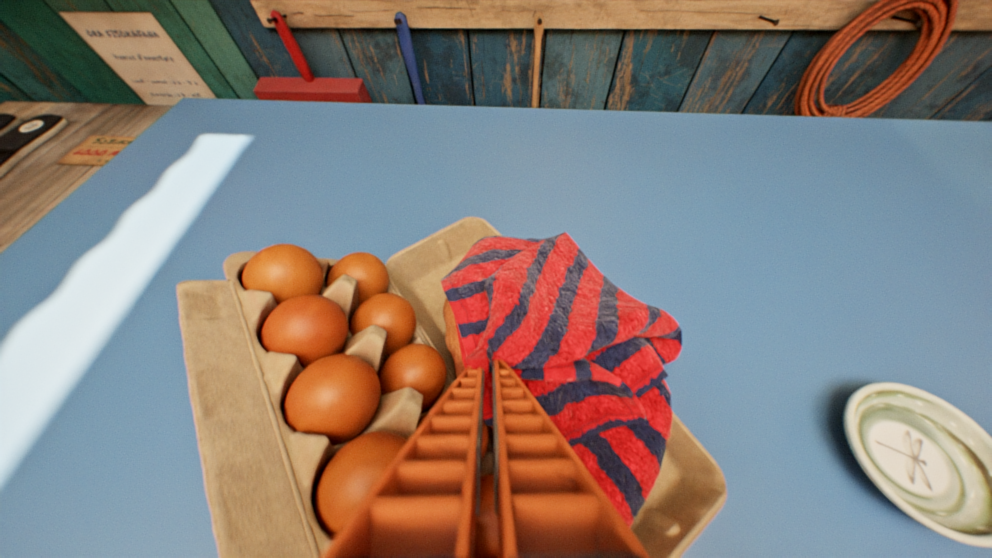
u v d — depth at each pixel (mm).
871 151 405
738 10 582
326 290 217
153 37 693
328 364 153
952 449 218
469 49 690
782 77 685
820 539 202
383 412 169
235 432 130
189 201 379
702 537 203
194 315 157
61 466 232
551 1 588
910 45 624
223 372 145
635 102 748
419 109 478
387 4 607
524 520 65
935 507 201
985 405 242
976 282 300
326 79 711
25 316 299
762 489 216
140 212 371
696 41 639
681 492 207
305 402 143
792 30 615
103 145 611
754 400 247
